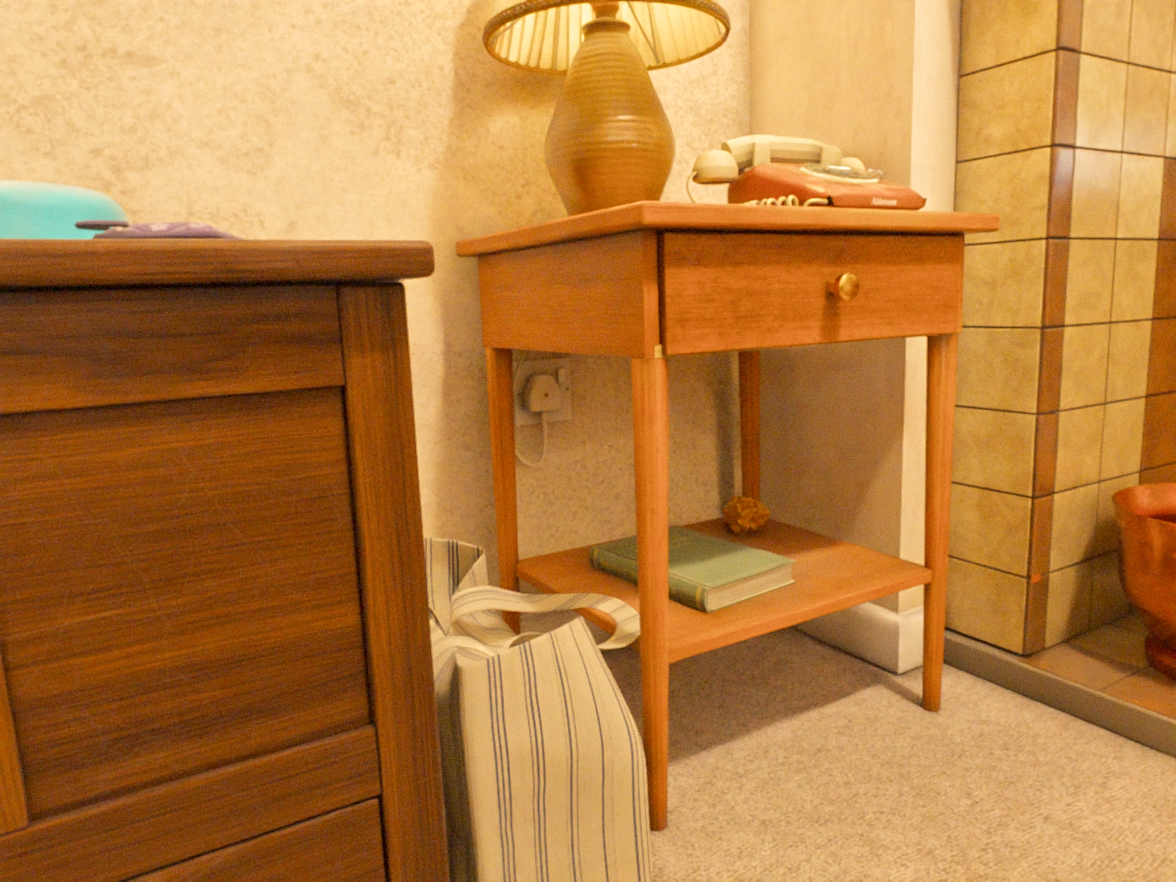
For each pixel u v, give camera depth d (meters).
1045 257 0.978
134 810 0.462
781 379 1.265
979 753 0.928
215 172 0.897
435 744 0.552
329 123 0.950
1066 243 0.985
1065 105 0.950
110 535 0.444
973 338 1.070
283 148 0.928
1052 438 1.023
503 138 1.060
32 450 0.421
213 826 0.485
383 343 0.499
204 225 0.518
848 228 0.794
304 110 0.934
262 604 0.490
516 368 1.102
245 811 0.494
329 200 0.961
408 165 1.002
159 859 0.472
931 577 0.990
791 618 0.876
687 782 0.894
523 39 0.999
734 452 1.328
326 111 0.947
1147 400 1.131
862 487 1.151
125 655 0.456
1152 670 1.015
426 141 1.010
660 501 0.754
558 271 0.843
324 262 0.452
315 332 0.479
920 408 1.091
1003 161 1.006
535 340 0.906
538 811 0.639
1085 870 0.736
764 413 1.308
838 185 0.857
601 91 0.884
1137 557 0.982
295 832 0.511
